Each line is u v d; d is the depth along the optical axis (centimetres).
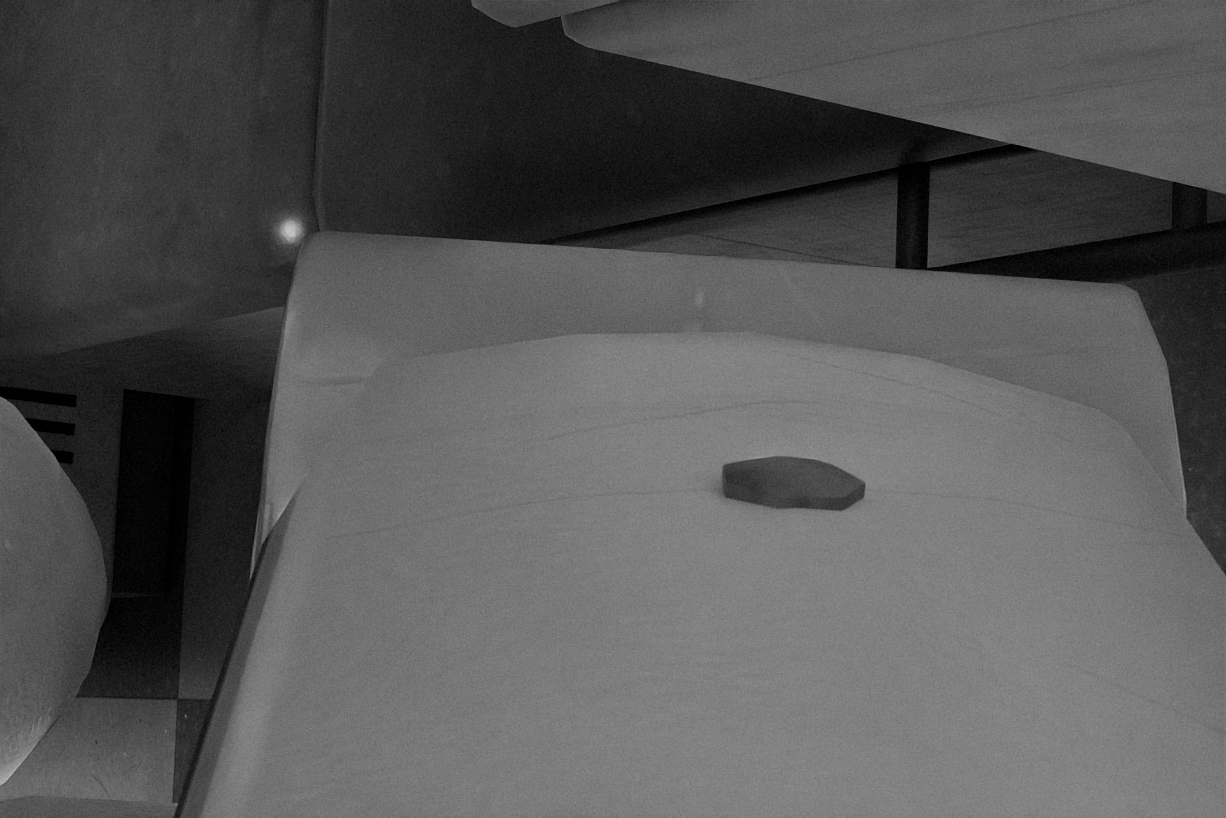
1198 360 131.4
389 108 101.6
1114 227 113.2
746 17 11.1
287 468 5.4
